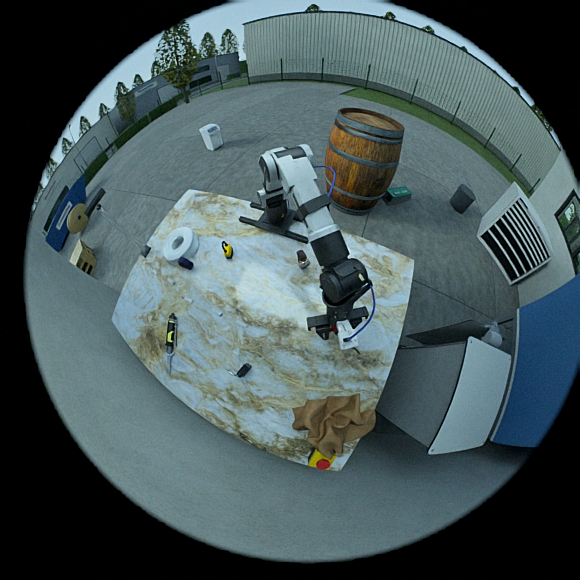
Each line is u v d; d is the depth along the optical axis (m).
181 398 0.432
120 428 0.138
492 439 0.285
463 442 0.271
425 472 0.347
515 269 1.308
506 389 0.448
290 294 0.596
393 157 1.057
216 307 0.570
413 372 0.709
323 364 0.512
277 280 0.613
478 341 0.431
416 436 0.410
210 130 2.137
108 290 0.927
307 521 0.122
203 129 1.913
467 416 0.321
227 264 0.633
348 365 0.511
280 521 0.110
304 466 0.428
